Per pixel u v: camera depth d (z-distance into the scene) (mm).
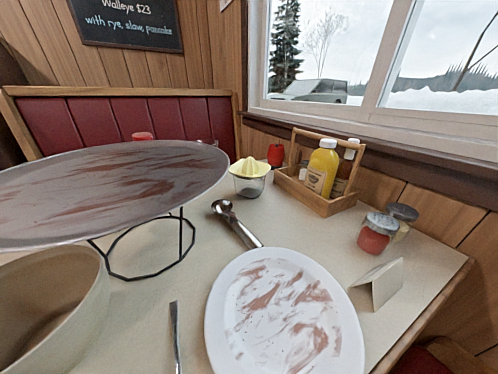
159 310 268
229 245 382
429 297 288
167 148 418
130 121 979
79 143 909
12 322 224
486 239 354
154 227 431
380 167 485
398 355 226
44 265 245
